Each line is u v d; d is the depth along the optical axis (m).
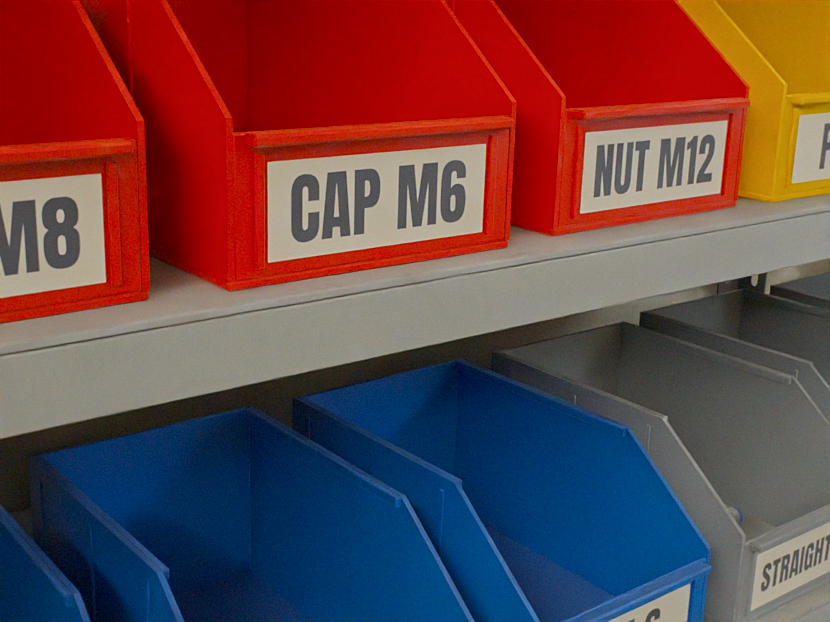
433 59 0.569
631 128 0.596
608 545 0.784
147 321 0.423
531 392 0.814
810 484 0.863
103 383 0.417
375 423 0.838
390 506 0.655
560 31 0.750
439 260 0.523
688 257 0.613
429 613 0.640
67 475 0.698
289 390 1.044
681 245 0.607
